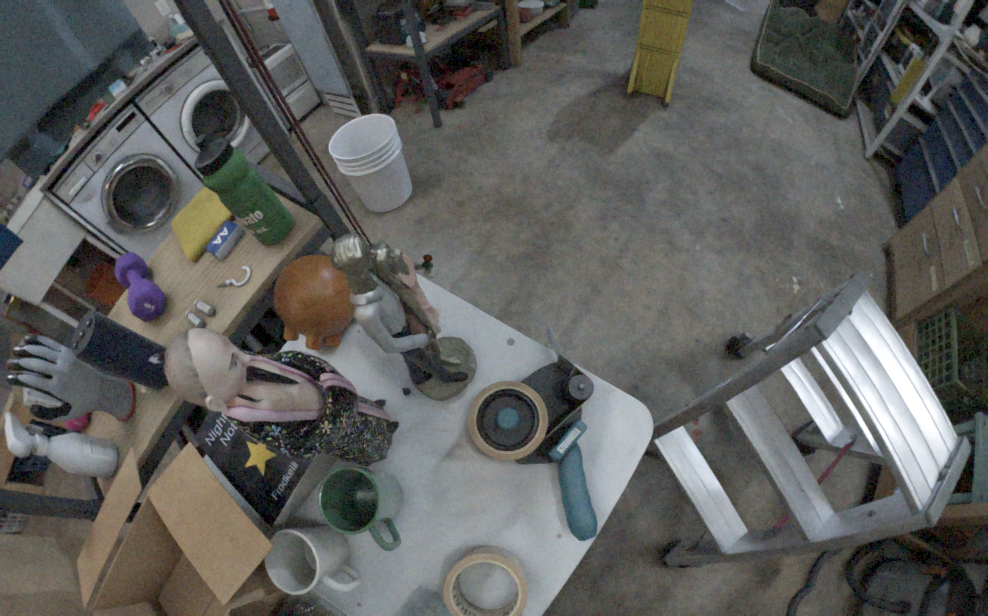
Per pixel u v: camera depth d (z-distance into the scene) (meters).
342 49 1.671
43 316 1.467
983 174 0.511
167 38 1.449
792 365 0.821
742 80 1.882
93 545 0.297
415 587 0.377
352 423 0.373
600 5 2.567
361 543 0.409
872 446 0.488
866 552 0.679
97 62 0.214
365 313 0.262
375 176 1.437
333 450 0.359
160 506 0.313
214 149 0.395
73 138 1.074
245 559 0.293
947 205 0.724
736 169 1.521
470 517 0.412
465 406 0.478
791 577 0.753
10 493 0.219
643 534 0.939
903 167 1.190
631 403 0.448
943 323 0.683
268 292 0.539
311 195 0.527
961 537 0.426
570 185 1.580
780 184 1.450
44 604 0.376
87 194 1.179
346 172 1.417
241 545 0.302
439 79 2.027
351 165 1.364
